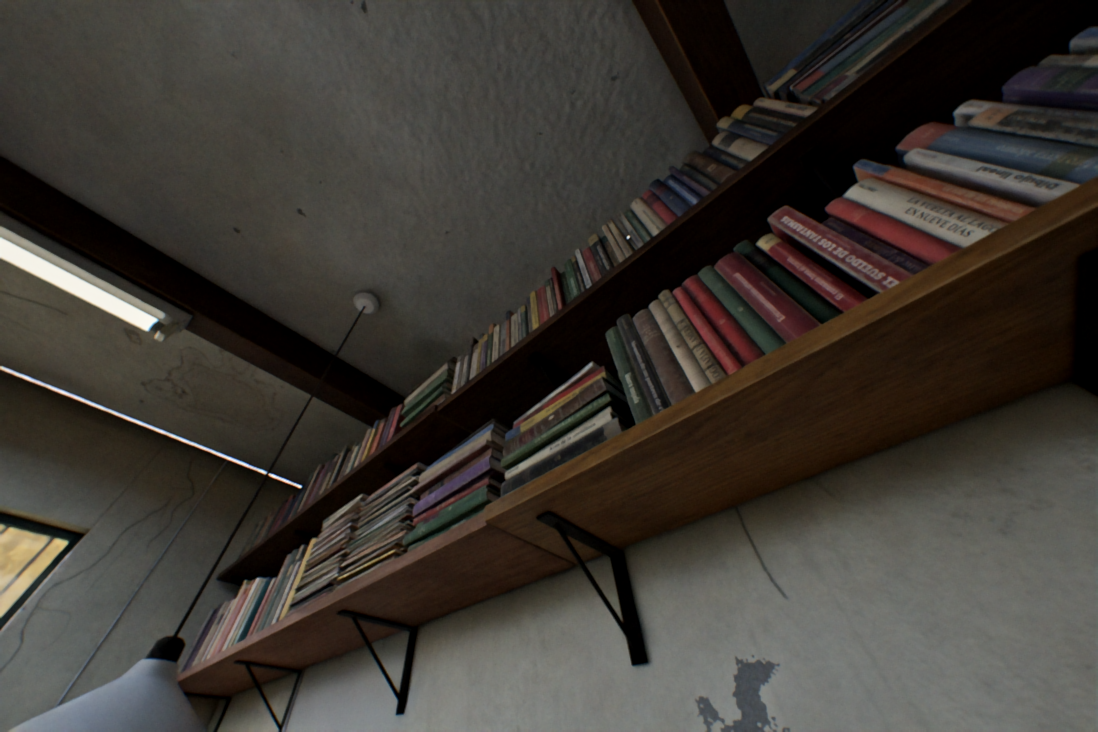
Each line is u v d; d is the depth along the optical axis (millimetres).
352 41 889
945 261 316
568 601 650
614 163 1070
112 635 1356
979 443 410
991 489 386
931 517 404
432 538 702
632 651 530
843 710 374
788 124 616
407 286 1313
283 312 1373
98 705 454
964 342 348
